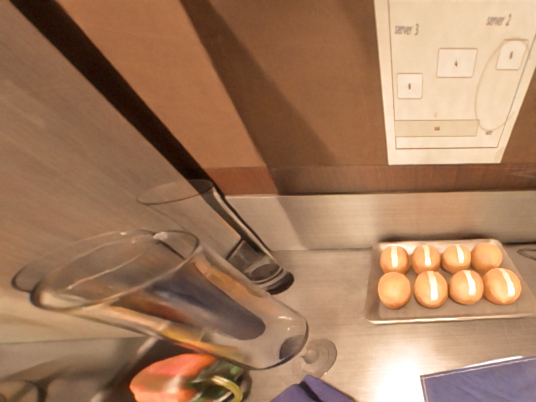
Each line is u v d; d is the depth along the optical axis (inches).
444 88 8.44
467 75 8.14
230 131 9.34
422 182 11.99
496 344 10.23
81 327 6.58
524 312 11.16
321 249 15.87
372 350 10.00
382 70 7.89
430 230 14.79
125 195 7.13
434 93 8.56
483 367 9.26
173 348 8.38
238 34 6.98
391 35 7.16
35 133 5.41
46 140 5.58
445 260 12.97
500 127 9.76
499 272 11.26
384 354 9.85
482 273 13.80
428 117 9.26
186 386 6.67
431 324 11.05
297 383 8.92
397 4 6.62
